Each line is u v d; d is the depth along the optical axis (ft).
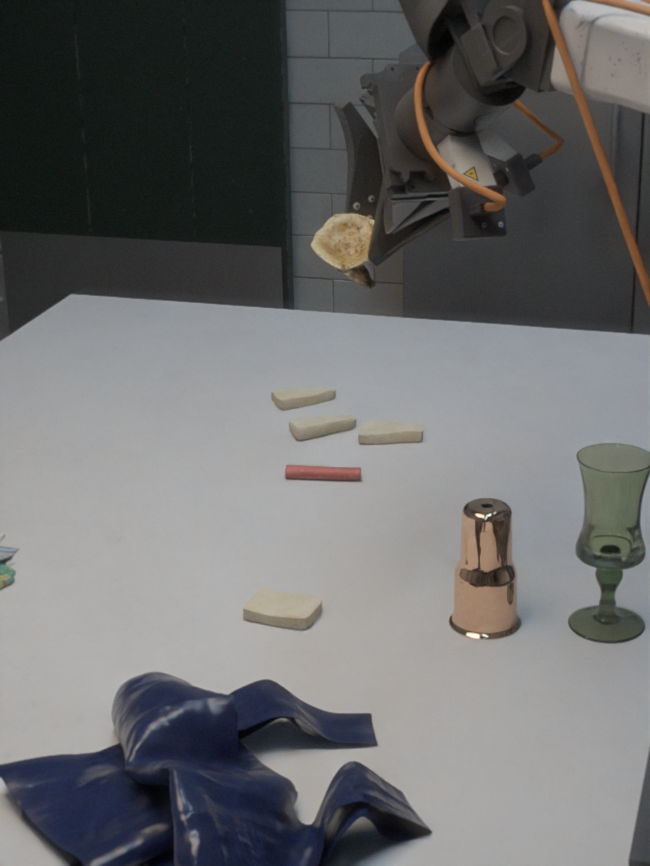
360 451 5.574
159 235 11.977
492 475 5.355
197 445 5.654
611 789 3.654
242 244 11.814
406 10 3.561
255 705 3.837
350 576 4.679
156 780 3.405
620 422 5.783
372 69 11.519
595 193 9.654
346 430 5.750
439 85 3.544
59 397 6.139
